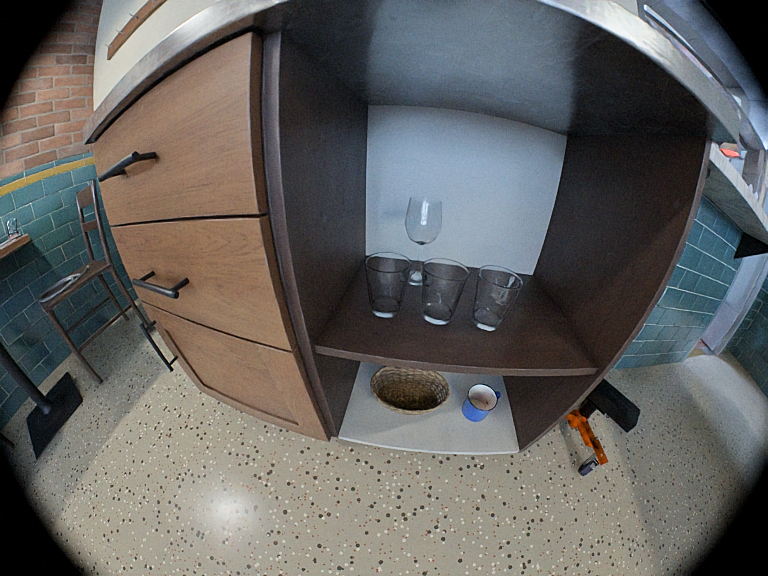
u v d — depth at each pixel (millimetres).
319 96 218
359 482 465
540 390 434
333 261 373
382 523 368
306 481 448
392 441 487
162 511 229
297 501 394
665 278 161
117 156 166
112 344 657
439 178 491
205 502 312
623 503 251
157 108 134
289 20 102
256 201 186
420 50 168
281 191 197
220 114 142
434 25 118
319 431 445
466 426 519
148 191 193
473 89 264
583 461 430
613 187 256
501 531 318
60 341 408
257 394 423
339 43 154
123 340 707
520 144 412
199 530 238
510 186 467
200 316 300
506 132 406
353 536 332
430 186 504
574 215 381
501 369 292
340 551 294
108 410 387
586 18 52
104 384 463
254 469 445
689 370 569
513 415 528
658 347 628
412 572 253
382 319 385
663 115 95
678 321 533
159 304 322
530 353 314
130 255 270
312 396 369
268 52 125
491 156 442
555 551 224
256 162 172
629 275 229
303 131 207
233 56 112
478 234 543
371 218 568
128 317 863
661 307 531
